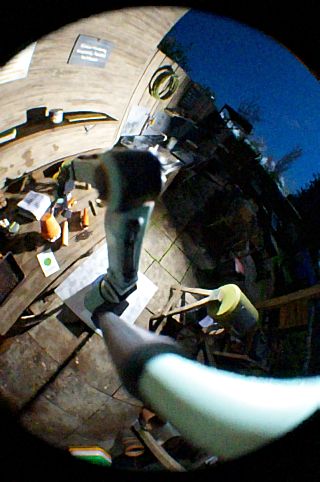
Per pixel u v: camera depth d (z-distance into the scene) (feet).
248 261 10.022
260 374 5.124
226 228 9.151
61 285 1.544
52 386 1.572
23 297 1.219
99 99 1.651
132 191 0.366
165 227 6.876
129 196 0.371
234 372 4.606
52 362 2.126
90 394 2.053
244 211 6.829
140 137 4.234
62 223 2.052
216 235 8.957
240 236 8.263
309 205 29.374
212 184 13.266
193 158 6.091
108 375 2.768
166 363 0.172
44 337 2.436
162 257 5.993
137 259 0.735
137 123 3.521
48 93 0.767
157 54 1.151
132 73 1.402
